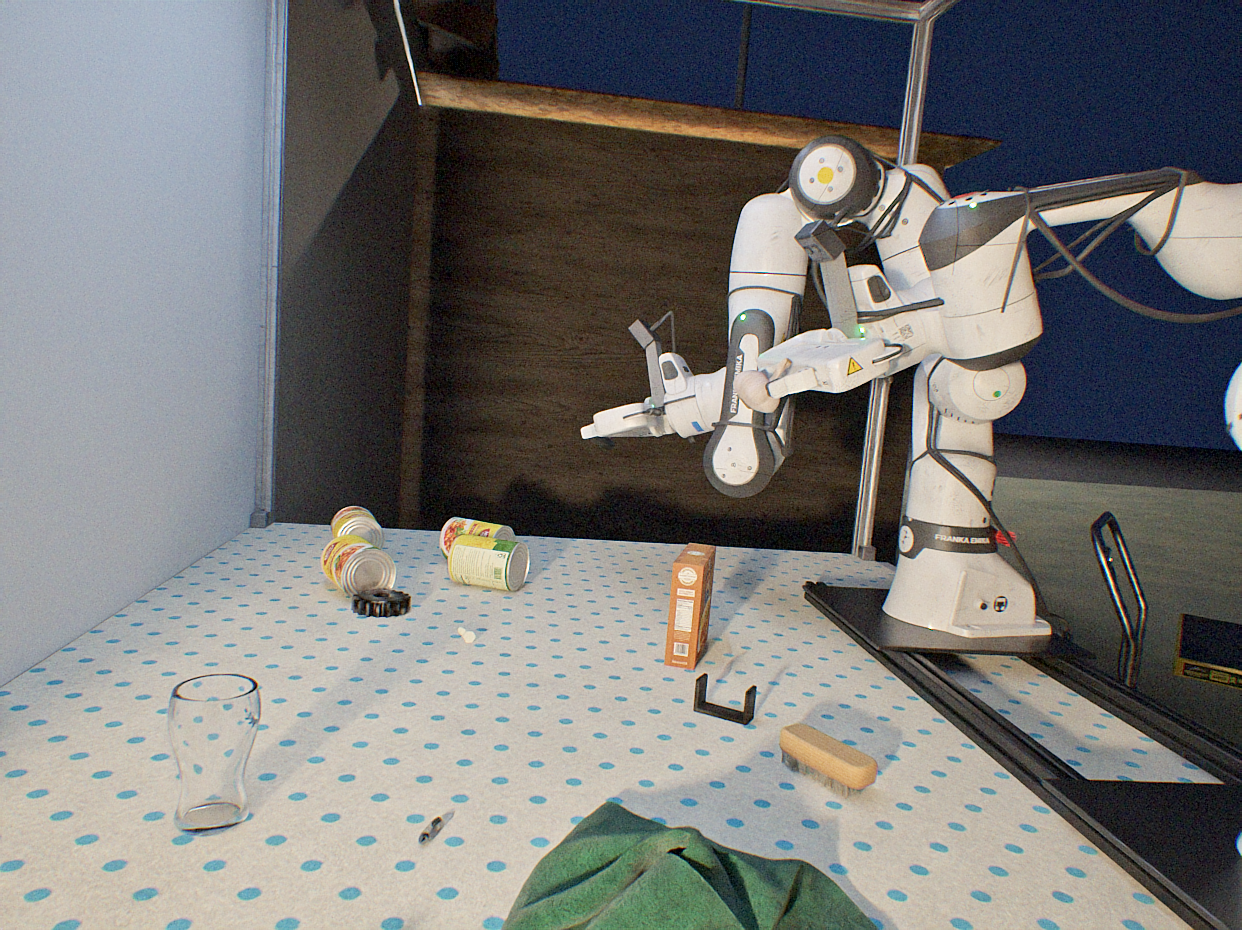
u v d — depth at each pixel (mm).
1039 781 799
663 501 4728
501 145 4376
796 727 820
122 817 646
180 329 1241
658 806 722
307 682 922
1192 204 843
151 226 1125
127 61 1034
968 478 1171
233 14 1380
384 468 3873
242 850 616
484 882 600
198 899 560
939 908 614
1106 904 636
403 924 551
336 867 604
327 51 2291
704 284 4597
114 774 706
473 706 894
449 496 4581
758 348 1201
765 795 755
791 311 1216
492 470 4591
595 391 4602
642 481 4699
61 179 904
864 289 972
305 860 610
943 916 605
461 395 4518
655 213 4515
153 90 1108
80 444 976
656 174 4489
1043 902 632
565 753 804
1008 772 842
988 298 897
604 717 892
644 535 4741
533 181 4419
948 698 957
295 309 2115
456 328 4469
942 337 976
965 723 923
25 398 862
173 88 1168
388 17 3238
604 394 4610
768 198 1220
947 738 911
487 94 4344
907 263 1159
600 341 4569
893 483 4878
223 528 1483
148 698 853
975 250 883
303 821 658
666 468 4706
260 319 1612
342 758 761
